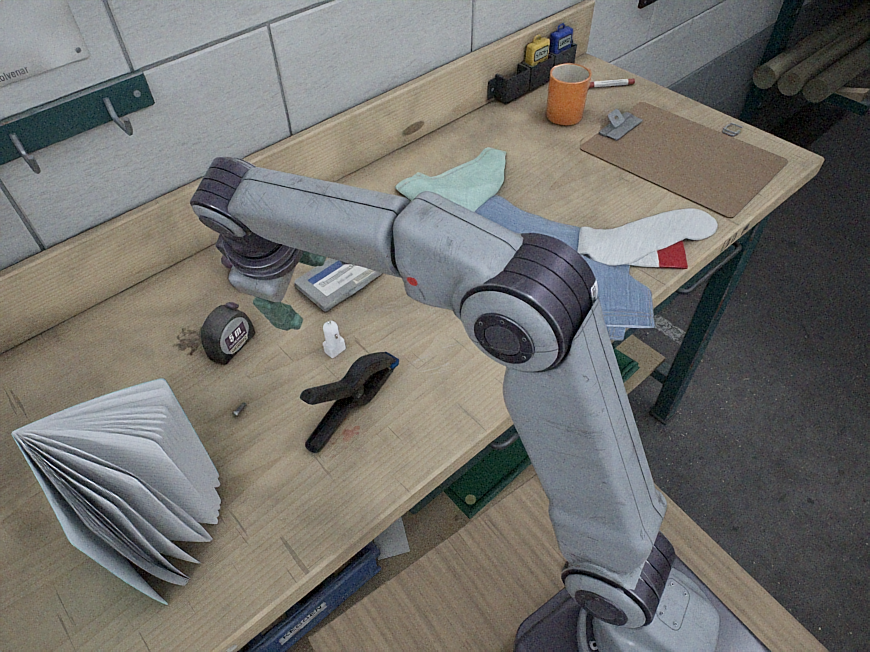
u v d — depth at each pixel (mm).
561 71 1300
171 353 952
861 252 2327
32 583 735
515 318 352
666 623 547
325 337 916
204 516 764
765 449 1819
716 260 1268
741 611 858
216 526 774
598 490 443
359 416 870
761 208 1130
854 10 2433
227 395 899
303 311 1000
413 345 949
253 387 907
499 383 899
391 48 1173
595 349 379
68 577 739
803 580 1581
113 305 1020
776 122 2826
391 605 876
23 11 768
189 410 885
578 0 1449
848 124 2861
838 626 1510
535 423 428
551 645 640
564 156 1247
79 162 916
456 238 367
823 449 1813
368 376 847
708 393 1948
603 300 978
